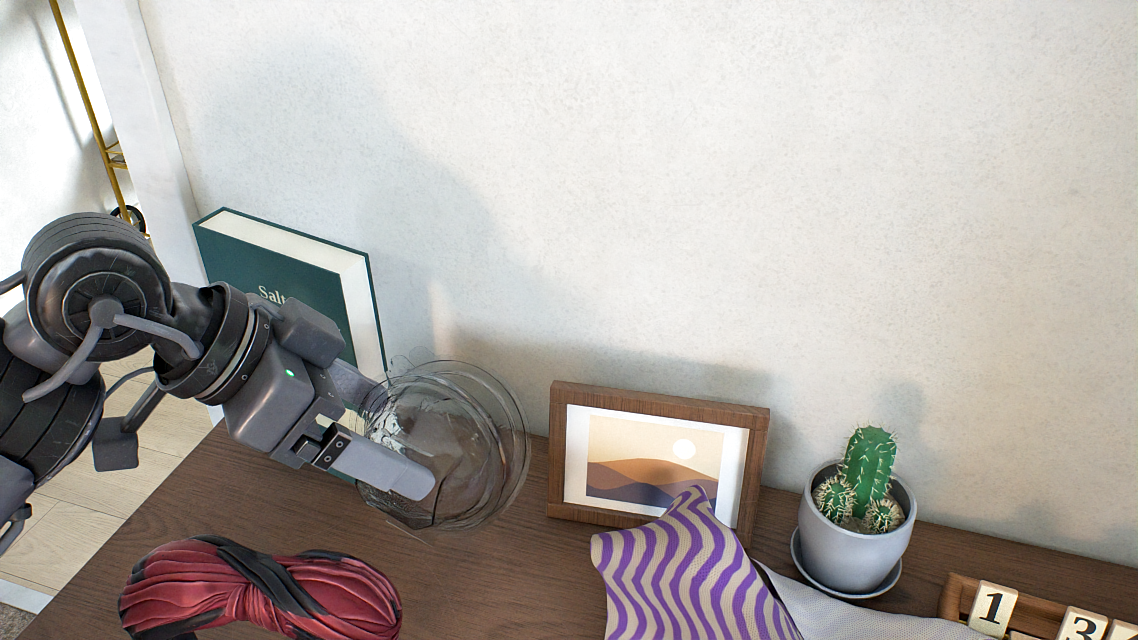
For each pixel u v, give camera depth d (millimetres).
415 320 857
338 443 511
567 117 683
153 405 516
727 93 632
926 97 589
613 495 754
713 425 708
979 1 547
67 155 2349
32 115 2226
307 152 783
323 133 766
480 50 674
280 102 762
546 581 719
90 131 2407
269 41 731
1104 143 570
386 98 726
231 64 756
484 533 760
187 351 471
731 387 779
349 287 676
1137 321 629
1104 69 546
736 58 616
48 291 432
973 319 669
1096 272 618
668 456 728
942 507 779
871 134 615
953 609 652
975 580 672
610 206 715
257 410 487
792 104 621
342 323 685
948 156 607
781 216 672
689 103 645
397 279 834
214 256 727
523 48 662
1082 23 535
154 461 1905
